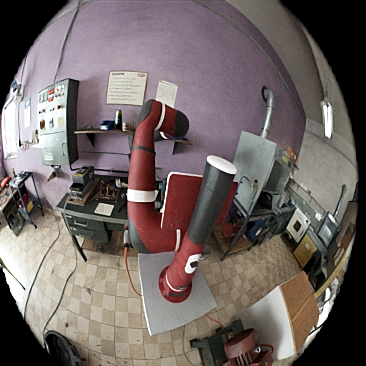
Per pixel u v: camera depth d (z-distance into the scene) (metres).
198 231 0.294
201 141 1.251
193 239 0.313
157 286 0.497
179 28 0.600
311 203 1.391
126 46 0.612
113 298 0.804
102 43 0.500
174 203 0.283
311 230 1.089
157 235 0.348
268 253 1.651
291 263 1.344
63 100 0.518
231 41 0.681
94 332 0.421
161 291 0.472
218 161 0.225
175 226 0.324
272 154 0.812
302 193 1.756
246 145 1.187
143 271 0.546
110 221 0.738
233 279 1.246
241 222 1.525
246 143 1.185
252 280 1.206
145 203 0.344
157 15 0.474
